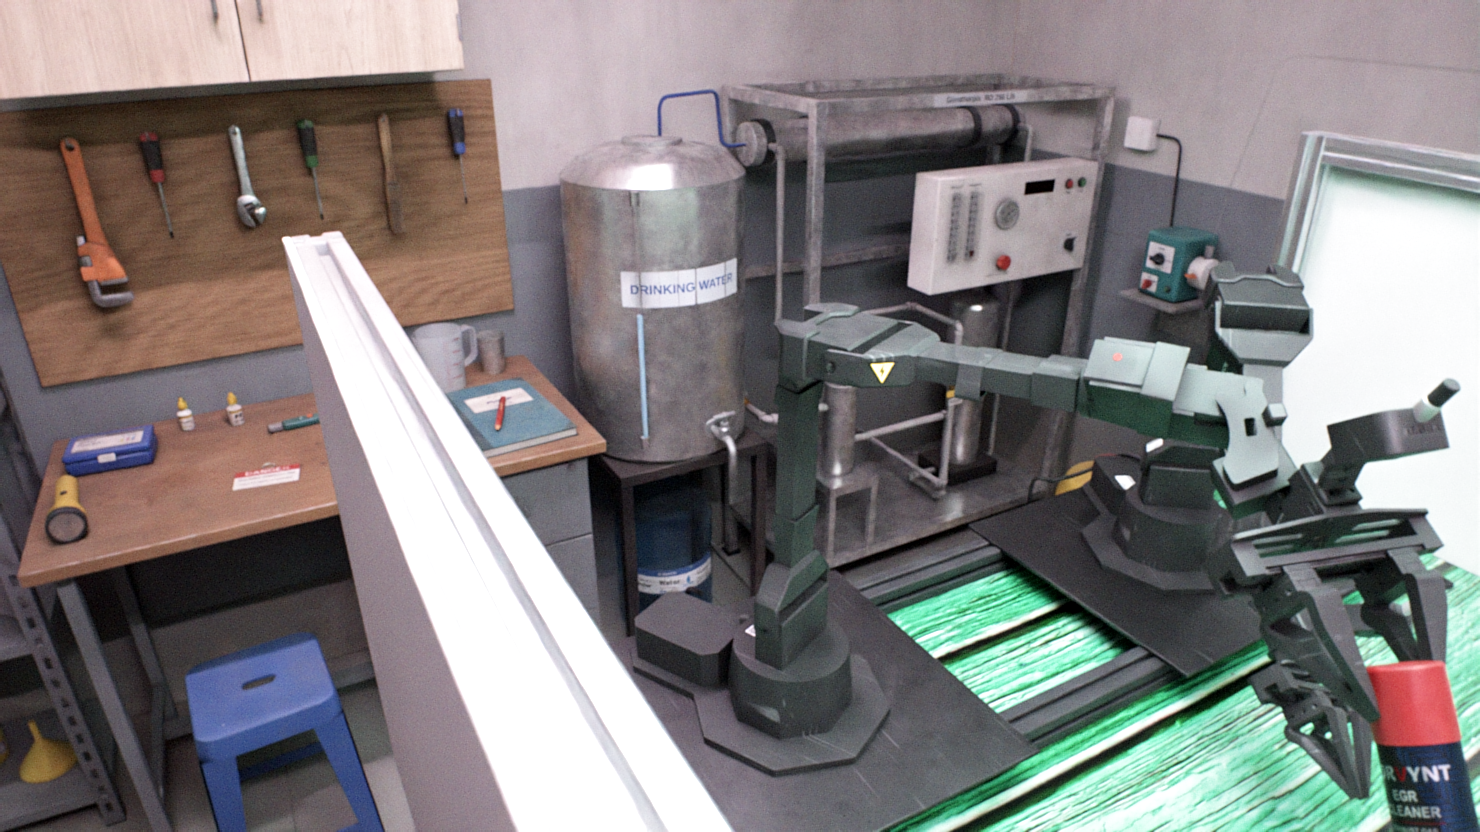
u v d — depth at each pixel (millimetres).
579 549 2052
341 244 728
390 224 2129
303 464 1846
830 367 760
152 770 1927
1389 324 1342
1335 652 513
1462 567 1317
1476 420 1262
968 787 905
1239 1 2179
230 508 1688
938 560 1277
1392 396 1360
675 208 1966
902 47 2636
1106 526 1326
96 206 1828
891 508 2849
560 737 249
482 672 272
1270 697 826
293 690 1726
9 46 1463
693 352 2121
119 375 1976
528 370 2300
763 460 2364
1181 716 1053
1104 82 2571
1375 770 972
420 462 393
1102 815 926
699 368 2145
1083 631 1197
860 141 2469
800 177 2635
